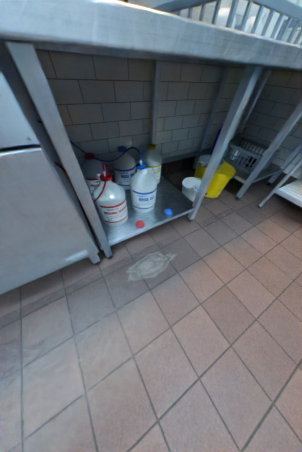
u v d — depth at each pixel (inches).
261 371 22.79
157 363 22.78
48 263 22.47
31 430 18.13
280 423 19.50
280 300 30.08
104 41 9.64
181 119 46.85
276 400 20.87
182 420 19.25
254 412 20.02
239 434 18.74
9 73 12.20
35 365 21.93
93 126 35.88
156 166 39.91
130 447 17.74
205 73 40.54
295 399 21.02
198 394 20.85
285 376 22.56
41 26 8.10
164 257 35.35
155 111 38.12
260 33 20.18
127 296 29.04
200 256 36.05
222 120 56.14
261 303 29.48
